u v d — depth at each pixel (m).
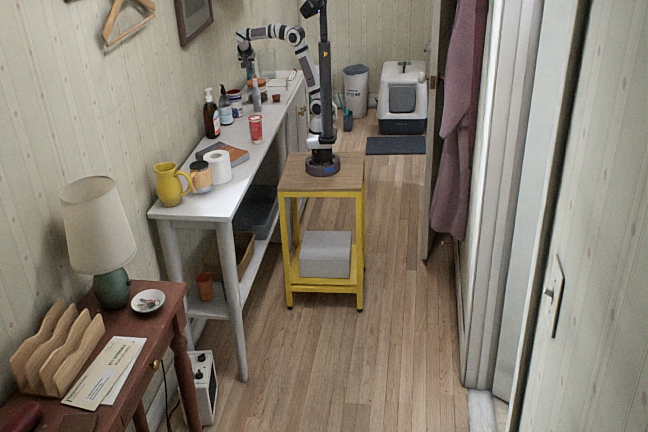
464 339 2.458
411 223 3.643
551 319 1.006
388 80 4.546
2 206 1.523
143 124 2.286
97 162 1.968
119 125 2.103
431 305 2.991
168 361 2.617
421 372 2.624
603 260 0.762
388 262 3.331
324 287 2.965
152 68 2.343
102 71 1.976
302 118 3.631
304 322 2.976
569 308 0.915
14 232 1.573
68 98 1.790
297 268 3.092
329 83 2.525
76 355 1.591
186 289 1.892
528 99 1.902
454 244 3.291
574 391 0.869
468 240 2.637
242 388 2.647
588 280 0.823
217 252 2.865
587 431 0.799
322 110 2.586
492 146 2.002
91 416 1.447
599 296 0.772
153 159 2.385
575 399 0.862
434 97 2.848
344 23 4.987
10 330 1.572
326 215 3.818
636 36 0.678
